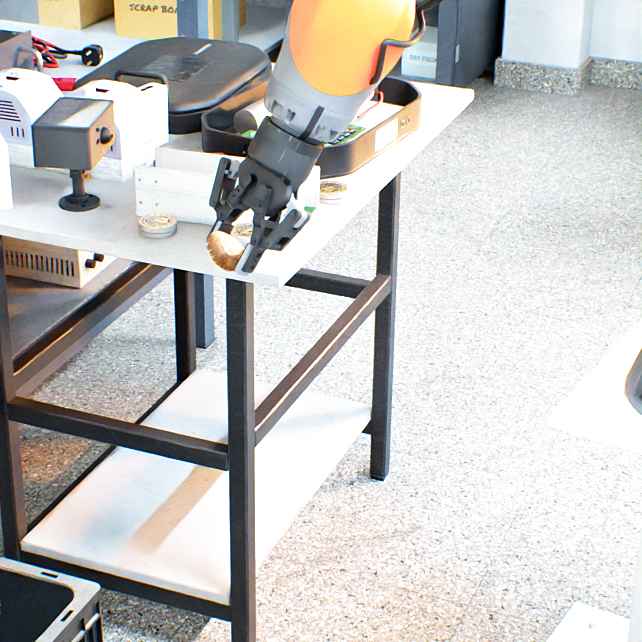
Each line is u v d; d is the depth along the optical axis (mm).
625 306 3449
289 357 3206
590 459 2857
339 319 2438
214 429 2662
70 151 1959
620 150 4368
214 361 3185
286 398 2217
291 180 1688
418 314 3397
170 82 2389
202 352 3220
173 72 2430
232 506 2158
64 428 2219
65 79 2684
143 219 1972
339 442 2629
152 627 2390
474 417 2991
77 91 2140
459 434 2932
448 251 3710
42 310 2734
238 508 2156
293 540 2607
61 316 2714
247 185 1713
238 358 2048
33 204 2052
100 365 3162
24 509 2352
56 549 2334
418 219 3888
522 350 3249
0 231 1998
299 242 1950
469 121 4576
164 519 2411
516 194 4052
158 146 2257
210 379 2824
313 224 2004
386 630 2391
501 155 4317
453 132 4486
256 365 3172
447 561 2559
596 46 4874
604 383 1923
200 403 2744
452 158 4290
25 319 2701
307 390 3079
